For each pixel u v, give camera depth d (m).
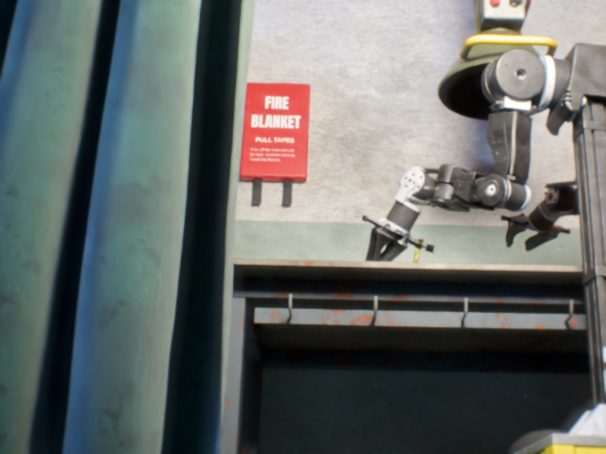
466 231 2.778
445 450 2.541
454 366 2.526
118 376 0.970
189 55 1.146
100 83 1.254
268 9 3.053
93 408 0.955
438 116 2.918
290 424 2.560
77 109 1.104
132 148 1.066
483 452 2.540
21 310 0.991
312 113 2.915
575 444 1.536
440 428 2.563
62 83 1.096
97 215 1.045
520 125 1.938
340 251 2.748
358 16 3.049
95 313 0.996
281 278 2.044
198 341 1.136
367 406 2.582
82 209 1.183
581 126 1.944
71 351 1.129
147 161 1.064
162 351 1.017
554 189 2.296
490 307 2.062
